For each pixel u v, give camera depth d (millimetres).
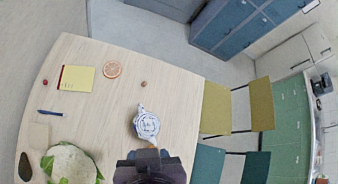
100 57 552
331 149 856
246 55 2163
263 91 855
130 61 594
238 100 1789
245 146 1647
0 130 258
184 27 1794
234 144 1587
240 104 1785
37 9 304
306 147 977
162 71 634
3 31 184
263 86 861
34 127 367
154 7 1594
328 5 595
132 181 145
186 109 626
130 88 565
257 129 836
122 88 553
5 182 238
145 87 588
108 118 506
